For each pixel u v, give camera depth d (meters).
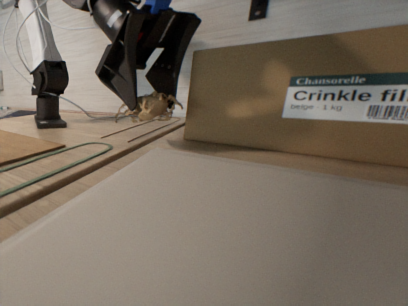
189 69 0.585
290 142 0.272
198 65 0.327
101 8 0.356
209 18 0.537
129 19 0.259
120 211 0.145
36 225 0.134
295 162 0.242
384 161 0.226
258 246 0.110
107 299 0.085
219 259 0.103
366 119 0.229
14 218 0.155
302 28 0.437
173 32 0.307
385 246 0.107
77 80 0.856
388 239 0.112
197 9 0.551
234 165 0.218
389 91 0.217
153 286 0.090
